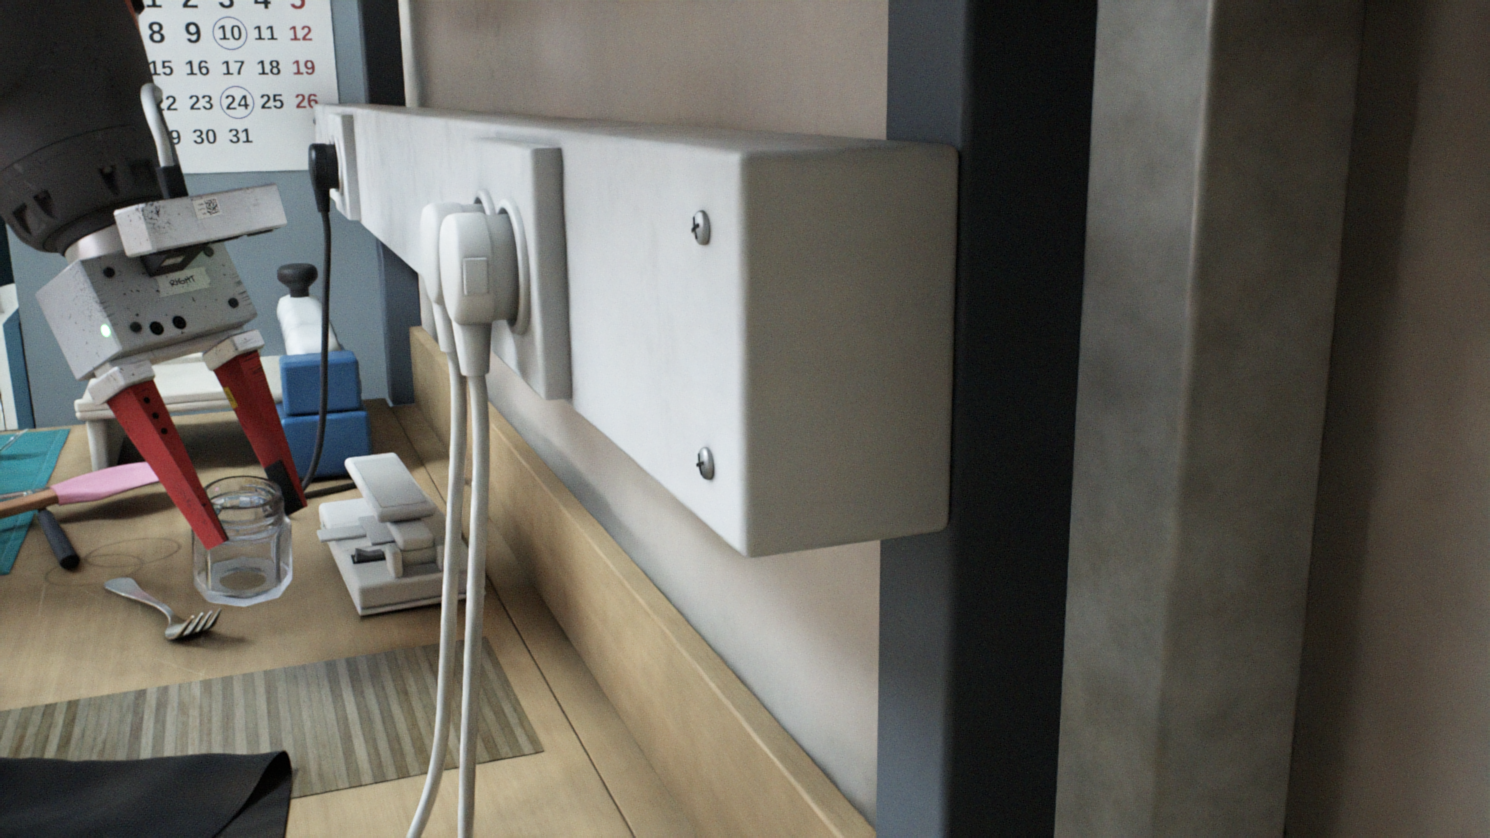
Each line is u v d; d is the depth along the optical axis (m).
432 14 1.355
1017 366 0.320
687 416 0.331
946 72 0.305
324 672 0.826
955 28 0.299
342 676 0.820
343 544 0.988
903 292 0.303
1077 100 0.310
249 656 0.853
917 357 0.308
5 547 1.061
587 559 0.798
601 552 0.769
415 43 1.485
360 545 0.986
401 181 0.809
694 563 0.717
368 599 0.909
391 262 1.489
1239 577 0.261
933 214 0.301
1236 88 0.235
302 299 1.429
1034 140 0.308
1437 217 0.256
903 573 0.350
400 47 1.442
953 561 0.327
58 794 0.679
